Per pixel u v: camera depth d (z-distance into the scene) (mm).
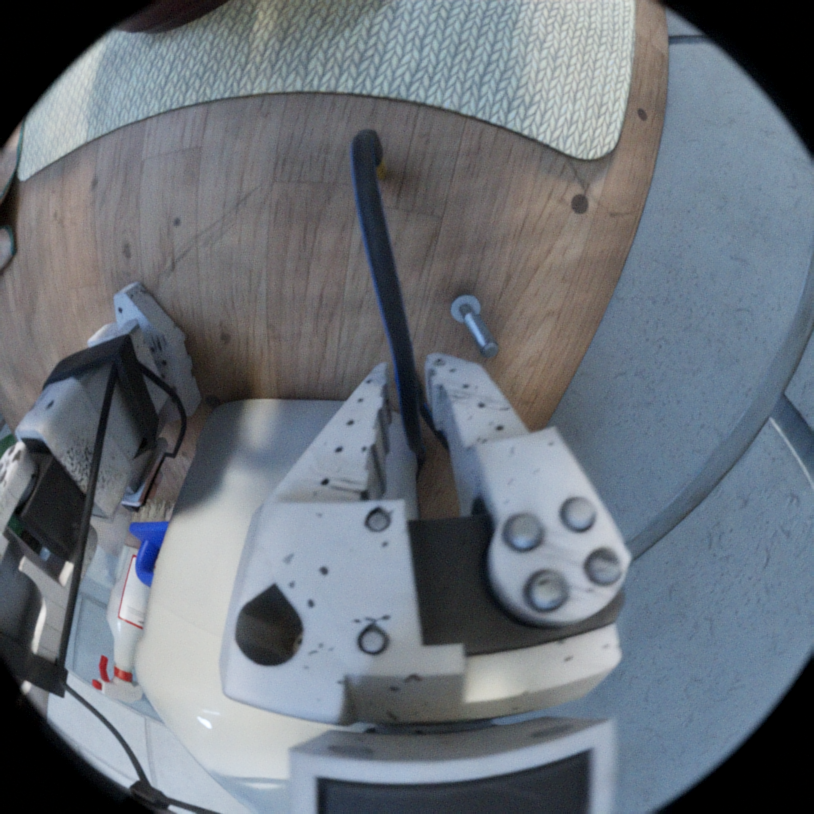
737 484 74
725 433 85
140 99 55
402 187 120
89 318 130
